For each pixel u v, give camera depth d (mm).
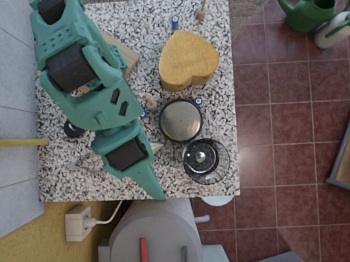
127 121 212
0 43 415
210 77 471
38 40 226
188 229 759
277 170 1358
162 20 510
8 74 433
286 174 1355
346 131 1297
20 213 446
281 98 1369
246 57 1385
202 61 429
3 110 415
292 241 1342
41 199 511
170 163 501
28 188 476
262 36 1384
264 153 1364
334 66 1360
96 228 893
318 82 1361
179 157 500
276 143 1363
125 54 498
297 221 1344
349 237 1328
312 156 1351
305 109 1361
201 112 470
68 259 648
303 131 1357
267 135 1366
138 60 510
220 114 499
